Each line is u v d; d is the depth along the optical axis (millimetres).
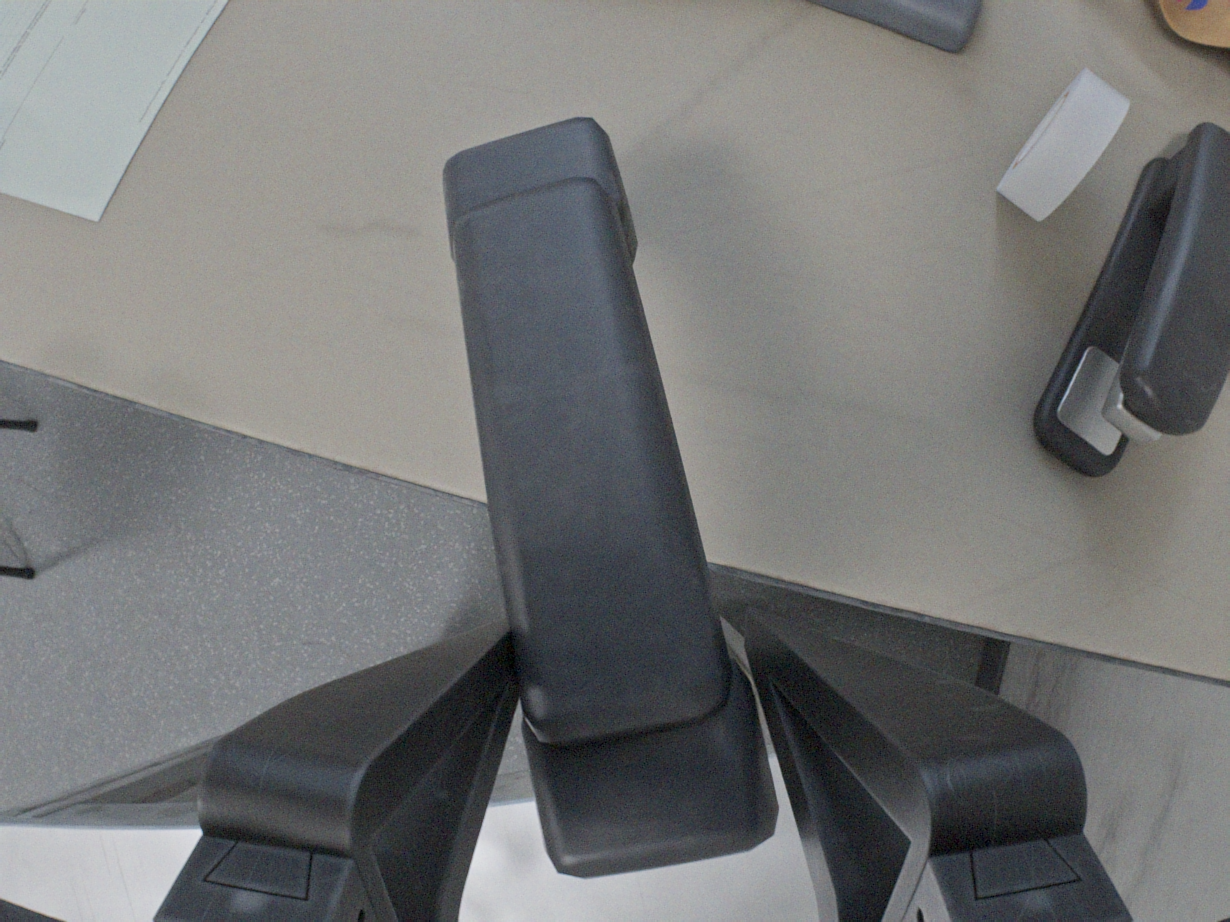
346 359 250
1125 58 245
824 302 239
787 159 248
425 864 94
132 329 261
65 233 273
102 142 279
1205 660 207
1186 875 475
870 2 237
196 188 269
